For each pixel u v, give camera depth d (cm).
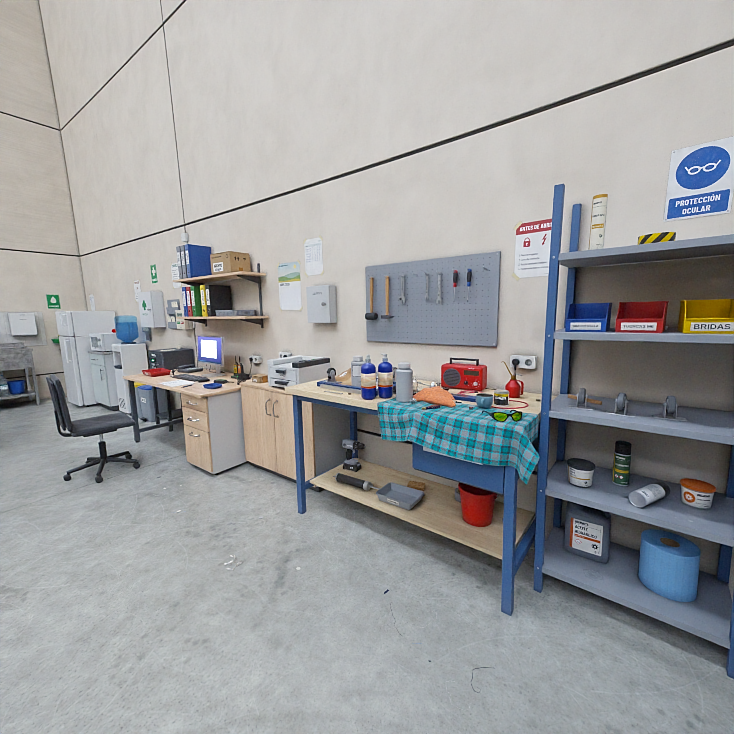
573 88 188.4
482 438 163.2
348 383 252.9
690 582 161.1
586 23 182.7
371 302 274.6
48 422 498.6
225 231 387.0
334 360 314.0
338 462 302.6
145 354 537.3
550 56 192.9
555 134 195.3
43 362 637.0
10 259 597.9
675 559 160.7
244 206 363.9
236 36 337.0
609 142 182.2
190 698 139.7
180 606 181.8
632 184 178.7
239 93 344.7
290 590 189.5
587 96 186.3
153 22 416.4
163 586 195.2
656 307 166.3
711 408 171.8
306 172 306.2
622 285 185.6
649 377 183.8
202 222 411.3
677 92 166.2
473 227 227.0
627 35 174.2
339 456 303.0
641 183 176.7
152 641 163.7
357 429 309.3
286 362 311.0
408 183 250.3
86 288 665.9
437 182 237.7
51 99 623.9
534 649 155.9
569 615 172.4
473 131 221.3
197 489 299.1
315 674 146.8
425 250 248.7
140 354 532.3
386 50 248.4
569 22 186.6
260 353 377.2
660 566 164.4
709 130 161.7
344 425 304.9
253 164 345.8
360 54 260.9
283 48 304.3
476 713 132.5
